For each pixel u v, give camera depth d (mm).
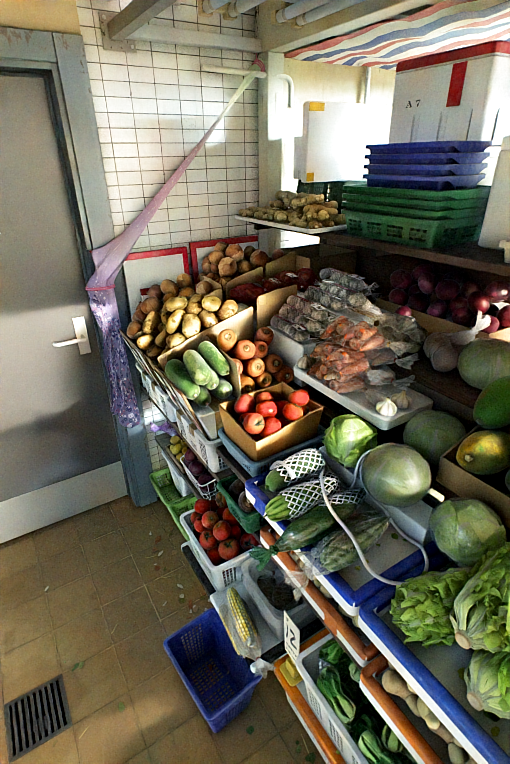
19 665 1676
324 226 1580
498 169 1151
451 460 1066
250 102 1875
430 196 1184
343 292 1524
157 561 2094
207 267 1914
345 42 1604
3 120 1545
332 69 2014
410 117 1475
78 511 2365
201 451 1560
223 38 1670
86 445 2232
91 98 1546
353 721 1092
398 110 1505
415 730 870
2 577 2030
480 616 690
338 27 1435
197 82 1733
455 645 807
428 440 1093
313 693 1097
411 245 1291
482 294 1310
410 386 1316
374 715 1094
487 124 1303
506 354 1113
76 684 1611
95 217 1706
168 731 1475
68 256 1832
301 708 1219
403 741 883
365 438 1117
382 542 1022
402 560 946
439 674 763
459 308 1380
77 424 2159
